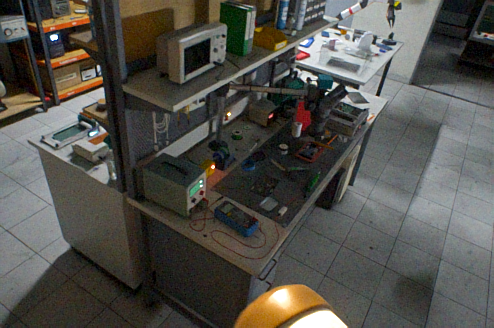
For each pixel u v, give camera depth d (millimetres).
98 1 1109
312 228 2596
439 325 2085
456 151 3644
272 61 2190
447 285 2316
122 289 2066
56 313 1917
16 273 2080
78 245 2124
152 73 1318
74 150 1739
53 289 2024
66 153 1739
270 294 335
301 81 1929
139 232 1652
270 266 1791
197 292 1719
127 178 1481
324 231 2585
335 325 313
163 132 1574
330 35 3612
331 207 2751
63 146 1774
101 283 2083
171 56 1205
